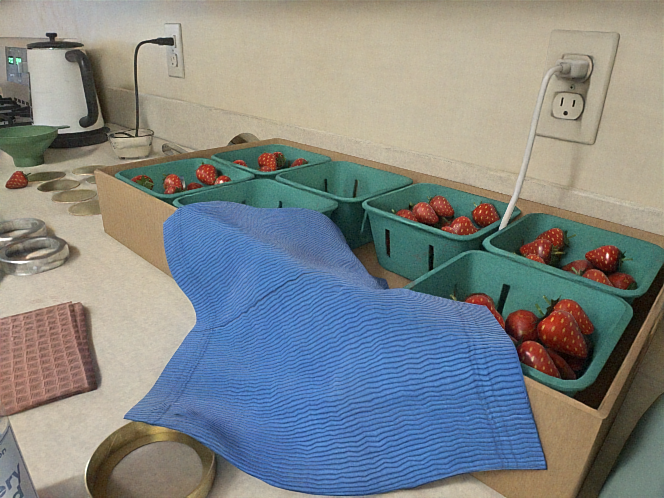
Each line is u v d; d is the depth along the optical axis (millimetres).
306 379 315
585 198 496
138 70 1161
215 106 967
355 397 279
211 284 409
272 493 267
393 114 665
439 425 263
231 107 929
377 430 276
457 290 386
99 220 638
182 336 403
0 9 1895
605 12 451
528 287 372
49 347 371
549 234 464
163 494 262
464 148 603
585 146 501
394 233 481
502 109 554
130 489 264
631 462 255
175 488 266
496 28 531
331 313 310
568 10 473
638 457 257
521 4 504
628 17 438
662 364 388
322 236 436
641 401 345
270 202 567
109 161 926
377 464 273
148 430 299
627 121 465
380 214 476
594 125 484
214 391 338
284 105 819
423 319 280
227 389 339
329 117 753
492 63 546
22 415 310
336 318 307
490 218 505
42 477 267
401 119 658
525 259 384
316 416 295
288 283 338
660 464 249
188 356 373
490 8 529
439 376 255
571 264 455
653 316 298
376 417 275
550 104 509
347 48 689
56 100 985
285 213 450
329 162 653
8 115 1380
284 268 344
